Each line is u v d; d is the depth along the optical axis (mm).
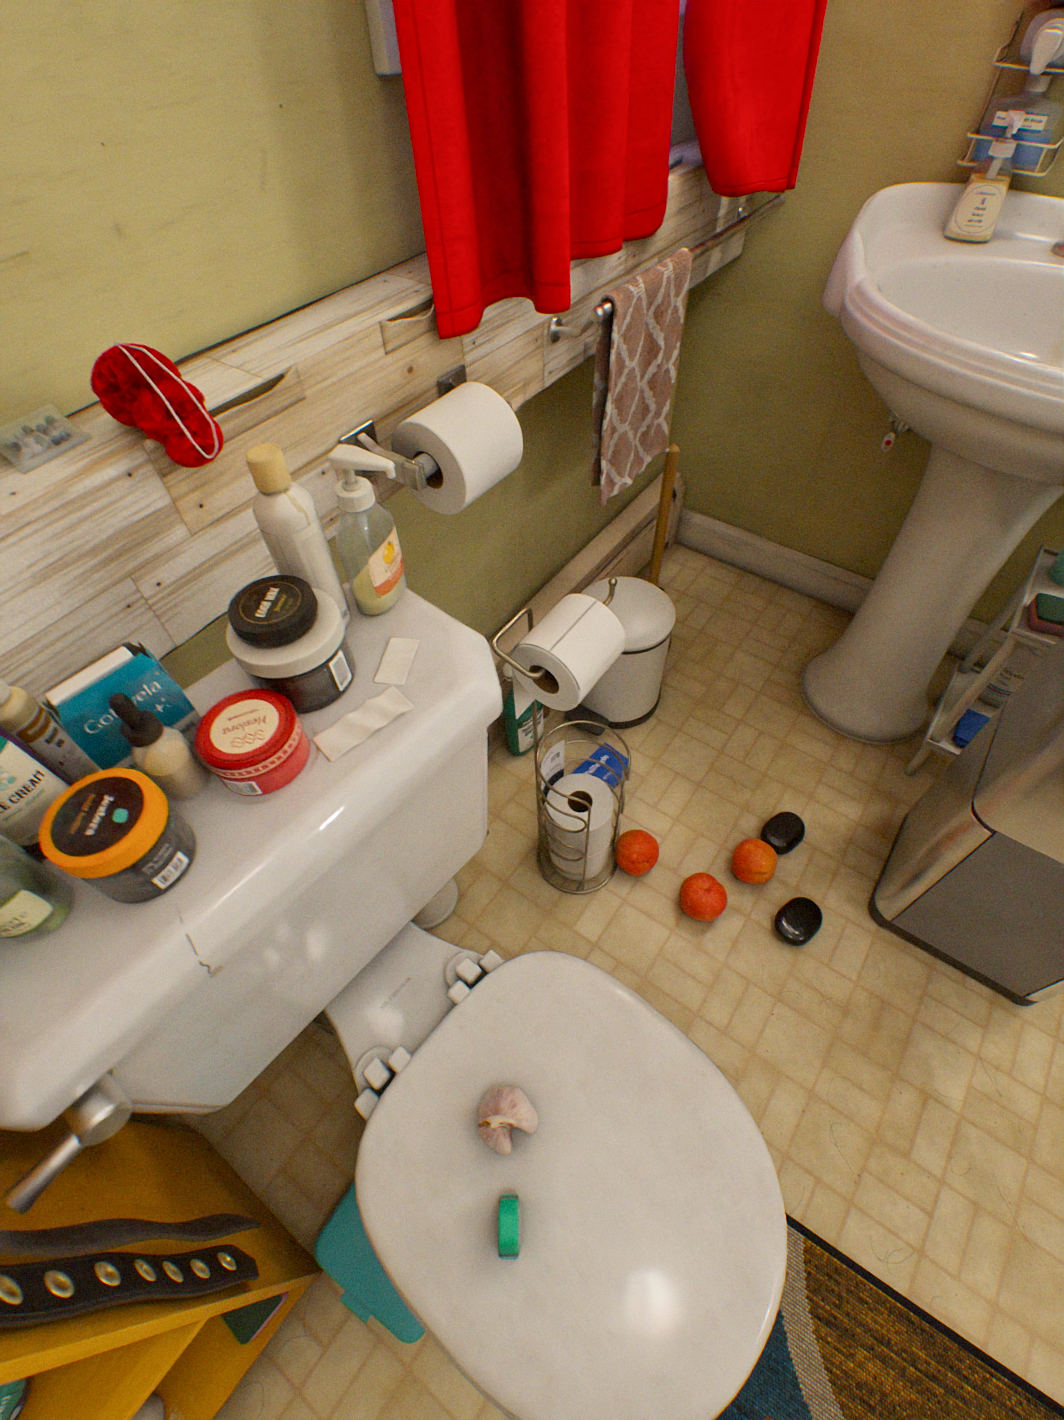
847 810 1303
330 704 550
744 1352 528
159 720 454
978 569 1070
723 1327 537
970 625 1481
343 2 567
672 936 1156
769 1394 785
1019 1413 765
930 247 948
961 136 973
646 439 1083
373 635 599
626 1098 644
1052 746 732
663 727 1442
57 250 487
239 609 495
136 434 519
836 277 901
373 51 606
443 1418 787
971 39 899
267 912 471
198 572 607
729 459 1579
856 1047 1037
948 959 1098
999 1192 913
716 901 1122
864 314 840
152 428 496
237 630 486
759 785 1344
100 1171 642
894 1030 1051
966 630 1491
